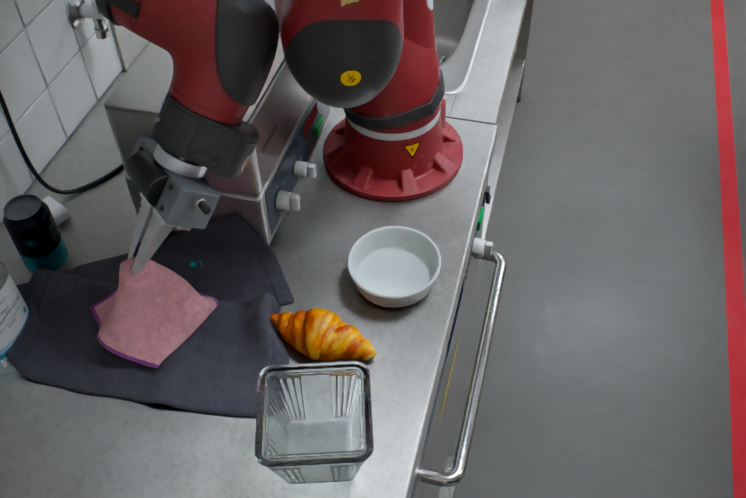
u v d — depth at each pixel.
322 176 1.174
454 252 1.067
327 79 0.807
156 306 0.951
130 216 1.127
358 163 1.152
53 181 1.181
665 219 2.344
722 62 2.869
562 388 1.963
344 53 0.778
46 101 1.174
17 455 0.877
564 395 1.949
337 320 0.958
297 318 0.955
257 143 0.866
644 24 3.046
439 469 1.387
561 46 2.956
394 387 0.927
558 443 1.862
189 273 1.046
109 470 0.863
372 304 1.011
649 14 3.094
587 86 2.787
